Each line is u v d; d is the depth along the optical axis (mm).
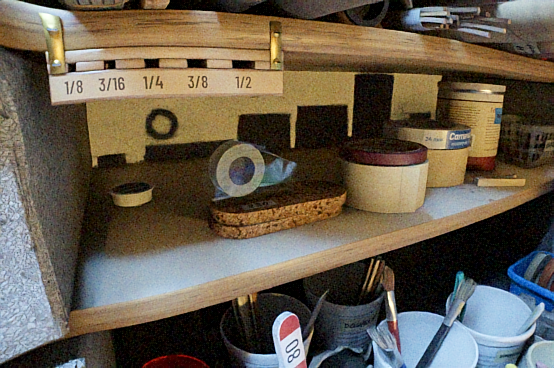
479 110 459
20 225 128
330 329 353
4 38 132
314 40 204
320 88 639
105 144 485
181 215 316
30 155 134
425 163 328
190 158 547
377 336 240
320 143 672
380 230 288
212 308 459
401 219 312
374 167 315
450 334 306
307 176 450
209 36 174
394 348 240
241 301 333
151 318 198
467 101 462
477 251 674
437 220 313
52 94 144
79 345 171
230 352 310
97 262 228
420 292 545
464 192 389
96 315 180
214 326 459
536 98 589
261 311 379
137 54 160
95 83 153
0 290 132
